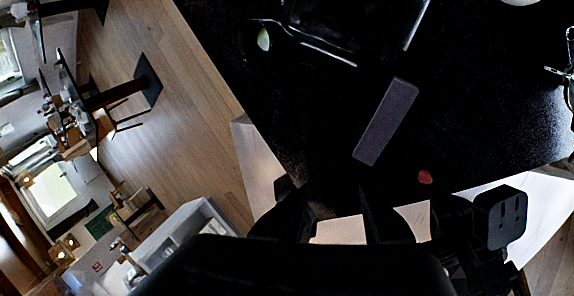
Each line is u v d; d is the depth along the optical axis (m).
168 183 2.704
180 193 2.665
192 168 2.151
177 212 2.307
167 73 1.588
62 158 3.887
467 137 0.267
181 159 2.171
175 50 1.419
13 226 2.048
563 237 0.737
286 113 0.398
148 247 1.672
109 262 3.535
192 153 2.001
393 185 0.372
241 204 2.060
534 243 0.371
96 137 1.170
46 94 1.916
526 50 0.168
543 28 0.142
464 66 0.224
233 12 0.332
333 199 0.457
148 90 1.813
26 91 1.805
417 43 0.241
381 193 0.393
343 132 0.366
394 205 0.393
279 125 0.419
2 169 2.355
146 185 3.297
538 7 0.134
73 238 3.322
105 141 3.468
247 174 0.751
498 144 0.244
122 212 3.309
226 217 2.341
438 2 0.200
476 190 0.409
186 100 1.646
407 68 0.265
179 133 1.937
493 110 0.229
